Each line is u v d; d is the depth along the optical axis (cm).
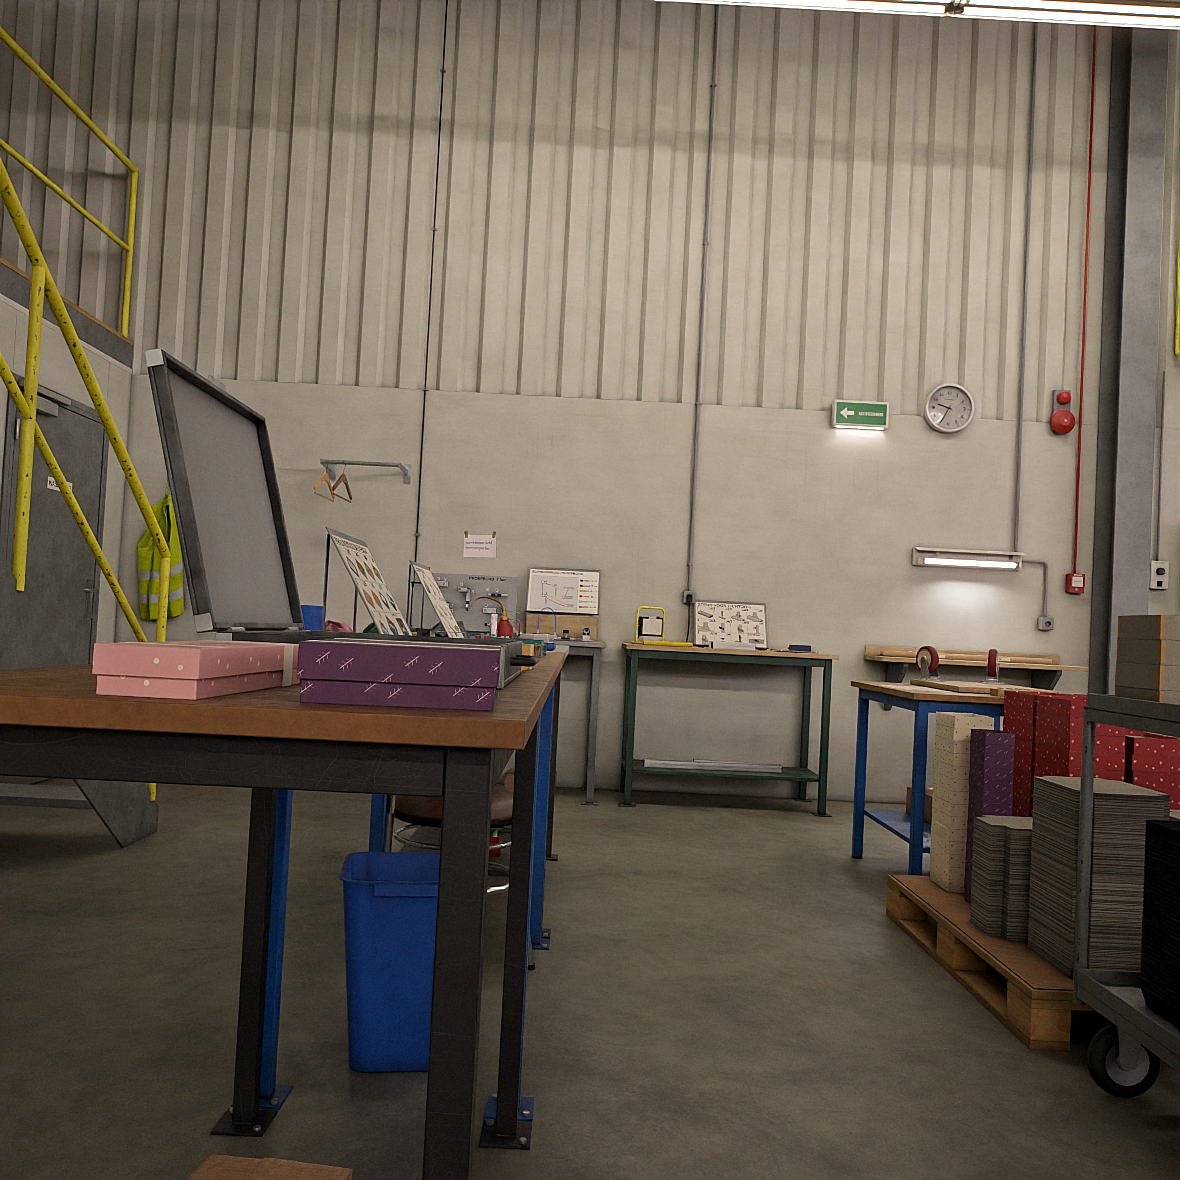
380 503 637.7
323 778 89.8
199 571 125.7
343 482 610.6
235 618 139.1
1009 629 639.0
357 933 220.4
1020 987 261.7
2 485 502.6
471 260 646.3
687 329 642.6
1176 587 640.7
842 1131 207.3
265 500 164.6
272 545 163.6
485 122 648.9
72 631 578.2
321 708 88.9
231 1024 245.2
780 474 640.5
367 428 639.0
